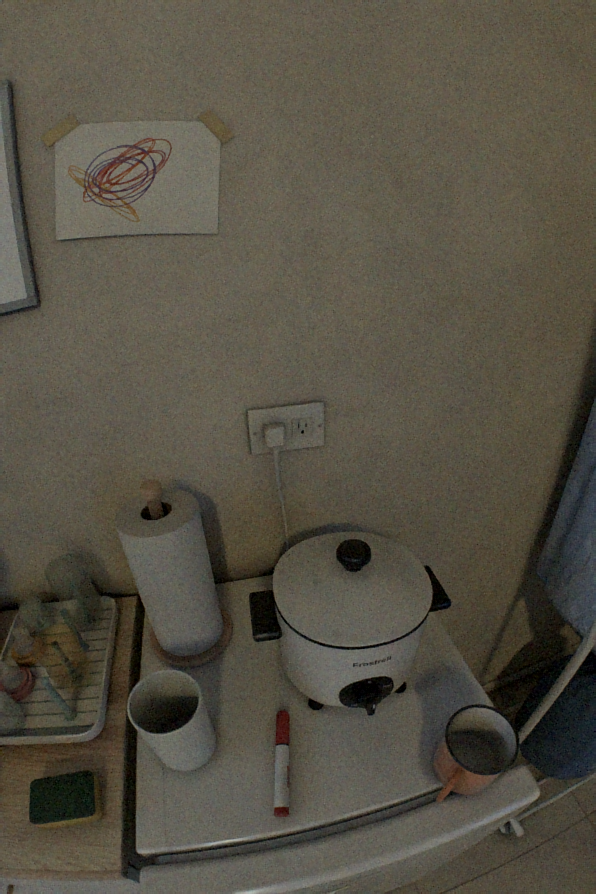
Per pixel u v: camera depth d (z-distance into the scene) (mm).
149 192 407
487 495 777
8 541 597
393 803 376
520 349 624
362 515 727
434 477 721
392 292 536
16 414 504
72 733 443
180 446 587
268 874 314
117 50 304
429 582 472
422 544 802
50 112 326
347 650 409
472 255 526
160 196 412
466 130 425
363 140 420
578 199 498
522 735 808
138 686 409
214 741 440
